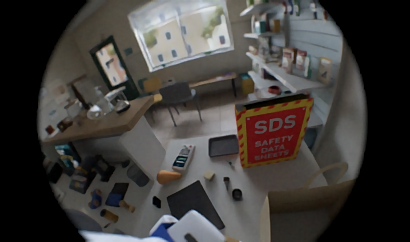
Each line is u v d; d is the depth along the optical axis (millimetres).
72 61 2386
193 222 148
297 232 289
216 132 1949
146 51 2704
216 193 495
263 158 505
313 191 239
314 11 539
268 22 1323
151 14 2106
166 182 561
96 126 563
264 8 1207
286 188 424
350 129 564
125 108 600
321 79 683
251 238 328
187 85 1848
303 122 387
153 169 622
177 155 690
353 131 536
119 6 1994
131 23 2211
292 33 1007
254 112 376
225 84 2948
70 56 2308
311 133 964
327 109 739
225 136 736
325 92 769
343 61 505
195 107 2776
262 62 1307
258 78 1814
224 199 466
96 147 771
